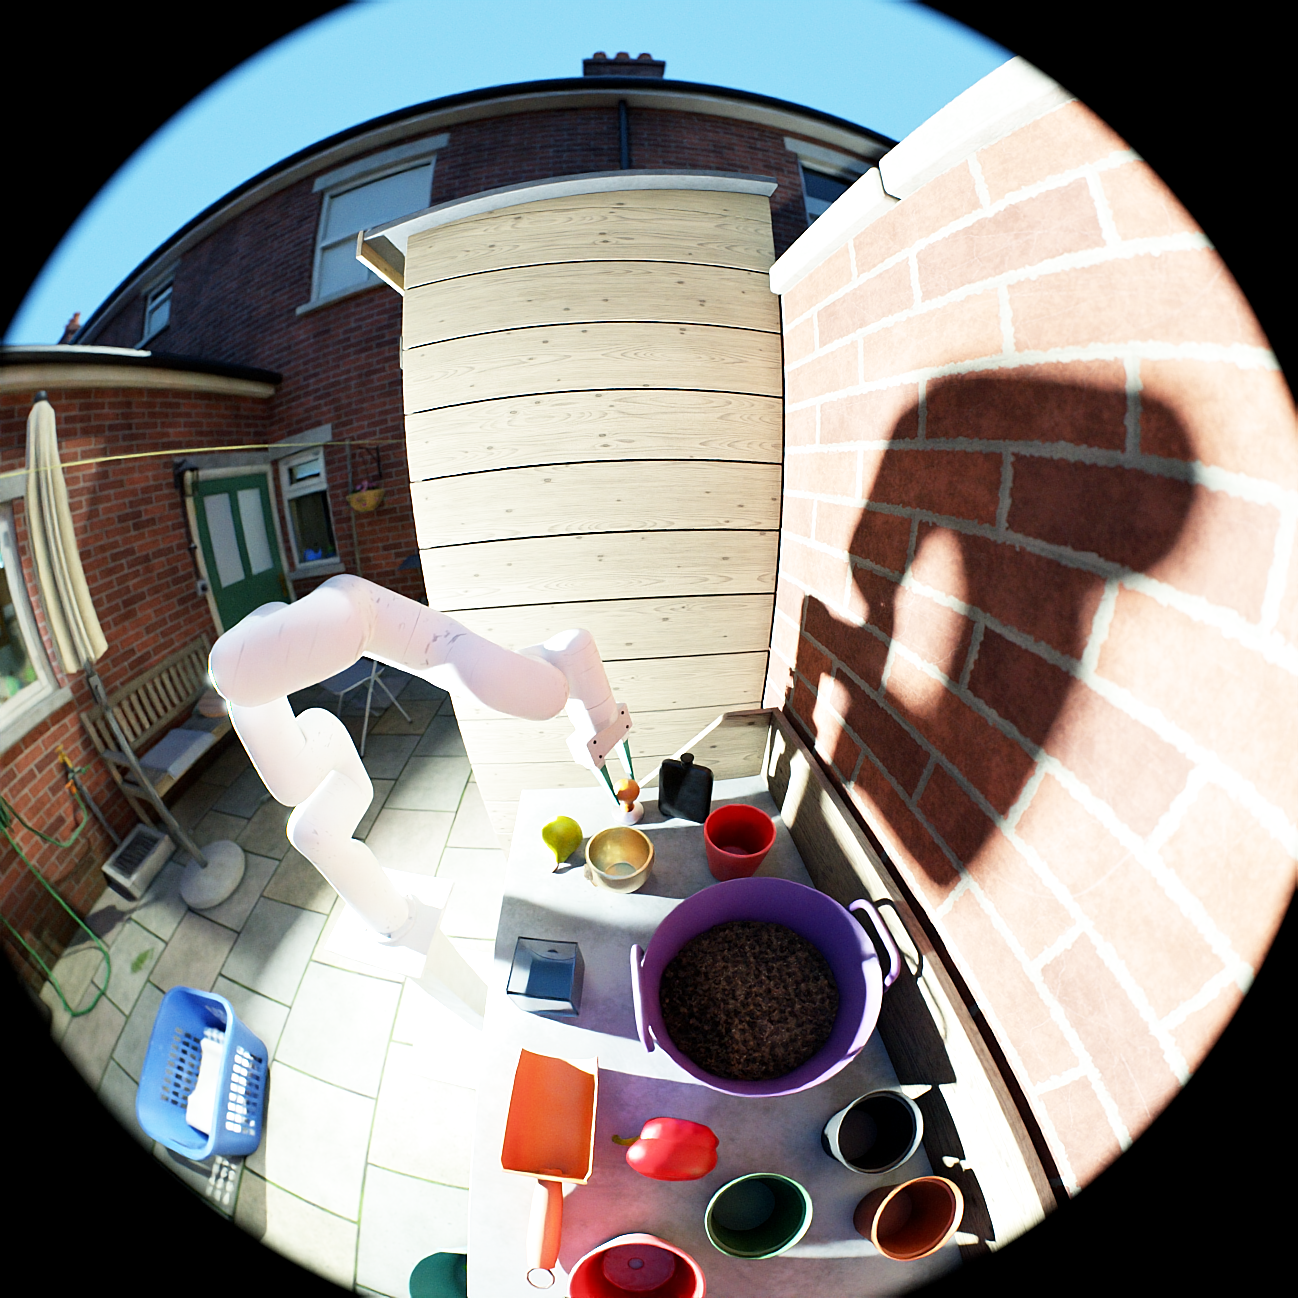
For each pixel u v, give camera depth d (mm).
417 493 594
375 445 2524
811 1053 249
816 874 510
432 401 533
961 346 215
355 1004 800
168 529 1430
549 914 497
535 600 693
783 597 699
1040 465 179
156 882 859
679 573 695
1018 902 190
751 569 702
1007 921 195
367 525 2779
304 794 395
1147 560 106
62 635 440
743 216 424
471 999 694
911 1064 210
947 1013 199
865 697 459
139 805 1034
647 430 590
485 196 352
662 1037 266
